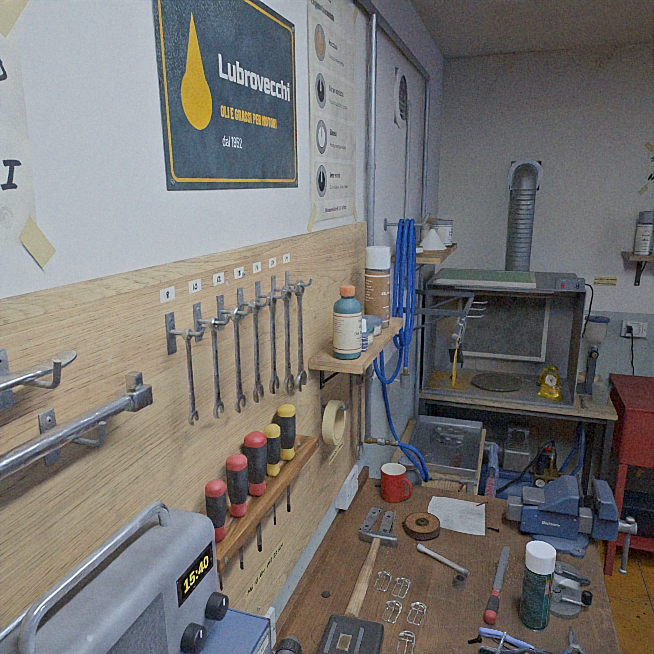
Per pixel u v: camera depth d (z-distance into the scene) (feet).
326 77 3.996
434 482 6.918
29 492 1.625
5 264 1.599
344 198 4.625
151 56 2.147
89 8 1.830
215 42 2.565
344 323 3.700
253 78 2.945
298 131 3.599
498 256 9.915
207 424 2.579
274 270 3.172
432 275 10.071
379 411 6.606
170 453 2.307
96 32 1.867
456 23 7.434
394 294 6.066
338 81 4.254
